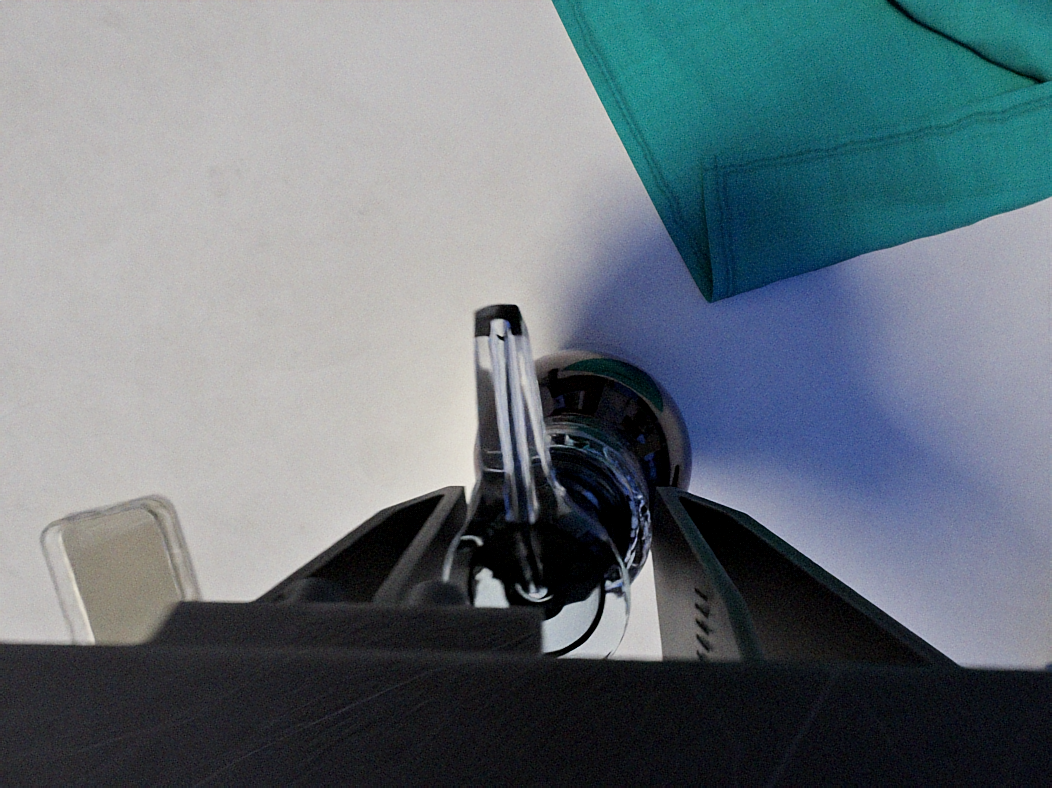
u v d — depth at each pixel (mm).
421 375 223
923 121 179
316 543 240
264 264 229
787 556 72
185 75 225
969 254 184
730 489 206
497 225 210
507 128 205
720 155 191
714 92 190
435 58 207
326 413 232
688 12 189
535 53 200
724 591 56
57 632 271
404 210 216
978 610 196
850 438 197
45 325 252
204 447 244
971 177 173
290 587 70
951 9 167
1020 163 170
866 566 201
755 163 190
